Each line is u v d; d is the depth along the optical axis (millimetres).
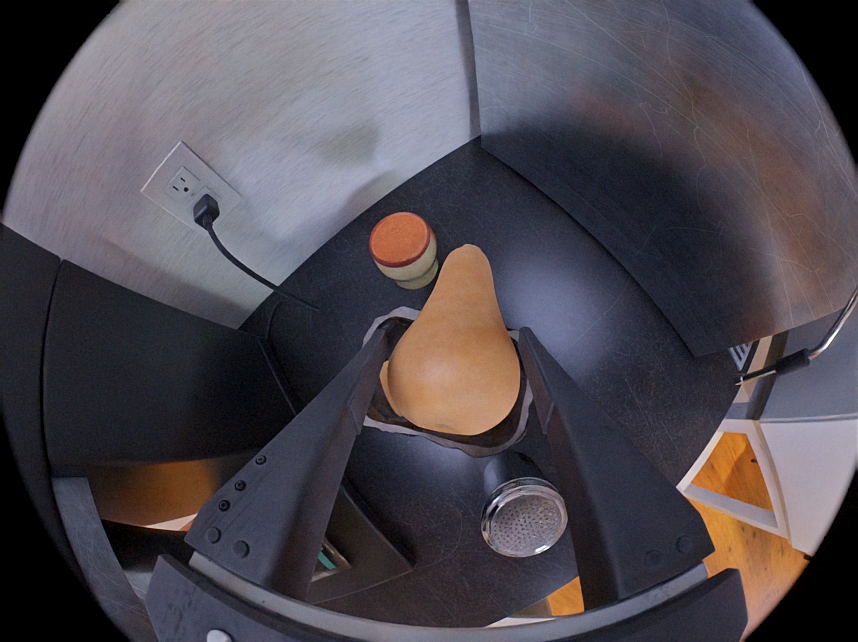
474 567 267
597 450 59
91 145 66
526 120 284
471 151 432
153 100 97
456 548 280
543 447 301
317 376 370
